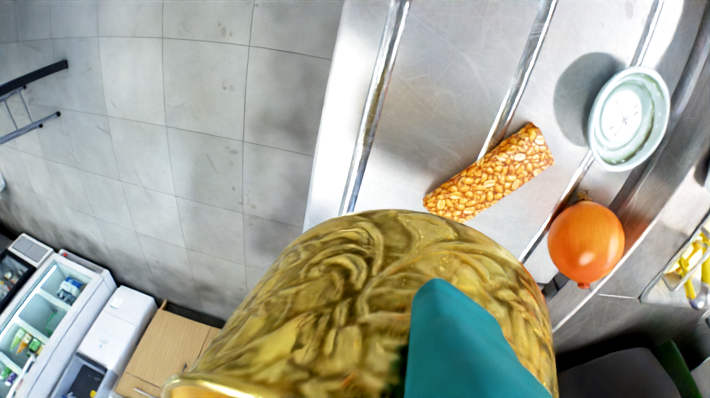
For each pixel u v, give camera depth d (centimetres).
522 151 21.2
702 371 28.3
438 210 24.9
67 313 144.4
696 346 31.1
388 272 7.9
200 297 192.8
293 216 139.3
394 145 23.8
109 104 110.3
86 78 102.2
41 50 91.5
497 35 17.8
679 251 20.7
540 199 25.3
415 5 17.4
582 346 32.7
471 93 20.6
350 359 5.5
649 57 15.8
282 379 5.2
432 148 23.6
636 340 32.8
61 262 172.4
